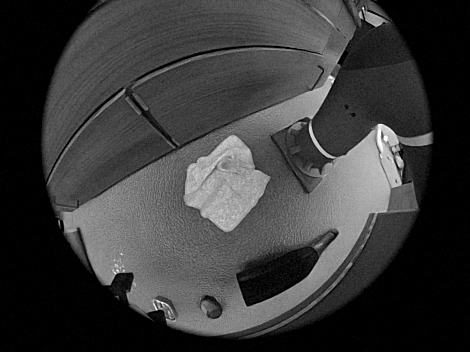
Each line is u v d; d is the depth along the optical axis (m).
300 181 0.270
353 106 0.097
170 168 0.273
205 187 0.226
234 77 0.195
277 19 0.121
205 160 0.270
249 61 0.176
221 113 0.269
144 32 0.062
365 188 0.238
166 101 0.156
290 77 0.281
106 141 0.115
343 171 0.281
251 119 0.365
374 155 0.316
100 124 0.089
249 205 0.238
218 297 0.096
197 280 0.125
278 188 0.262
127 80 0.095
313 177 0.256
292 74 0.272
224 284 0.125
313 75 0.334
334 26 0.142
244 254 0.177
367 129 0.101
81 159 0.077
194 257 0.163
